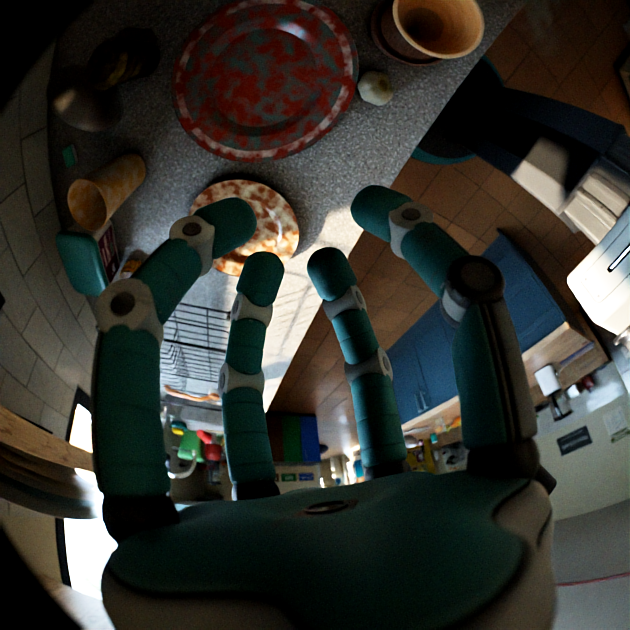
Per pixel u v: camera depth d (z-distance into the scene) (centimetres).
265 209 34.5
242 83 18.8
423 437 268.3
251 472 7.2
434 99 24.6
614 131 23.7
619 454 202.1
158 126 19.2
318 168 31.5
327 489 6.6
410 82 22.5
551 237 165.5
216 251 7.3
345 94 22.1
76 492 10.8
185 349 60.3
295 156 29.3
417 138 29.5
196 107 18.6
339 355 259.0
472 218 146.0
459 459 451.9
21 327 13.9
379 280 180.7
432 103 25.1
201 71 15.1
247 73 17.9
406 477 6.3
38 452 5.9
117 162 17.2
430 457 476.6
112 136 16.5
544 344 107.0
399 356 234.3
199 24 9.6
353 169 32.6
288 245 39.7
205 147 23.2
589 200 33.9
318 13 12.7
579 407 289.5
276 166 29.9
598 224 32.9
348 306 11.3
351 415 455.1
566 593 73.7
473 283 6.3
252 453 7.7
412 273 180.0
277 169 30.3
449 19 12.1
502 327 5.7
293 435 367.5
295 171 31.2
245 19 11.3
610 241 18.8
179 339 53.1
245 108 21.7
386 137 29.1
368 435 9.1
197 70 14.7
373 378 10.4
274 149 26.5
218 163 27.0
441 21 12.9
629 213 15.9
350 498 5.8
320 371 282.6
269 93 20.9
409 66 20.6
